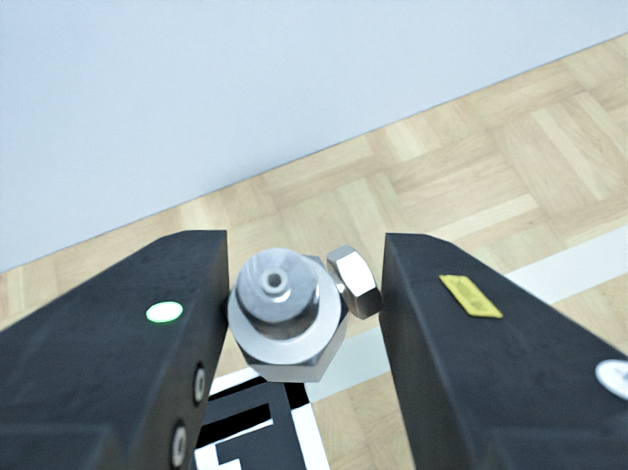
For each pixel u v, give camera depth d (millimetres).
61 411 61
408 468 262
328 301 111
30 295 340
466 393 65
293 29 263
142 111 274
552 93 360
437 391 70
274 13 251
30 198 299
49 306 84
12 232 319
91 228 345
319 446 272
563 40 356
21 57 223
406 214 330
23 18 209
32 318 80
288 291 93
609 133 339
